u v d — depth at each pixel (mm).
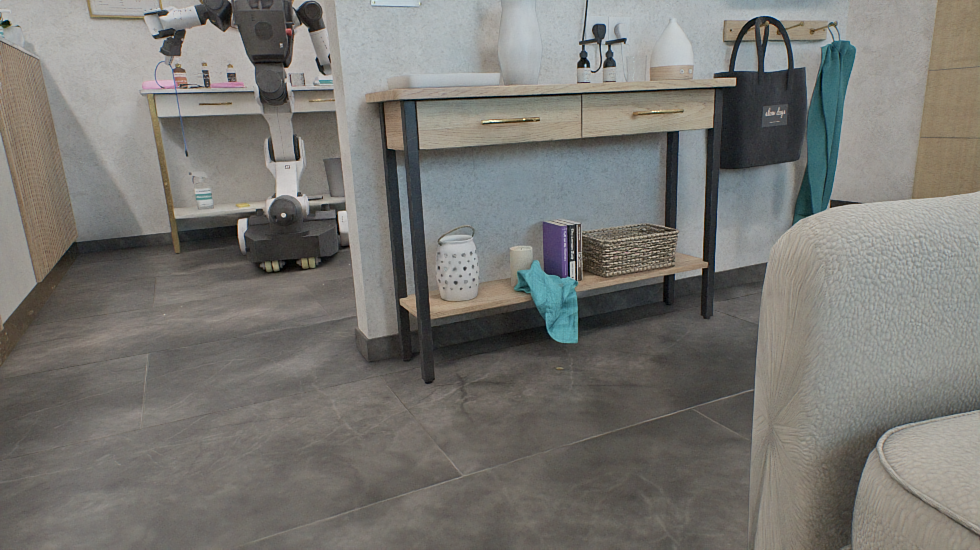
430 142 1628
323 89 3818
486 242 2048
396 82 1653
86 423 1639
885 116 3706
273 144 3396
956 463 526
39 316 2593
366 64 1774
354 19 1737
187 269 3298
